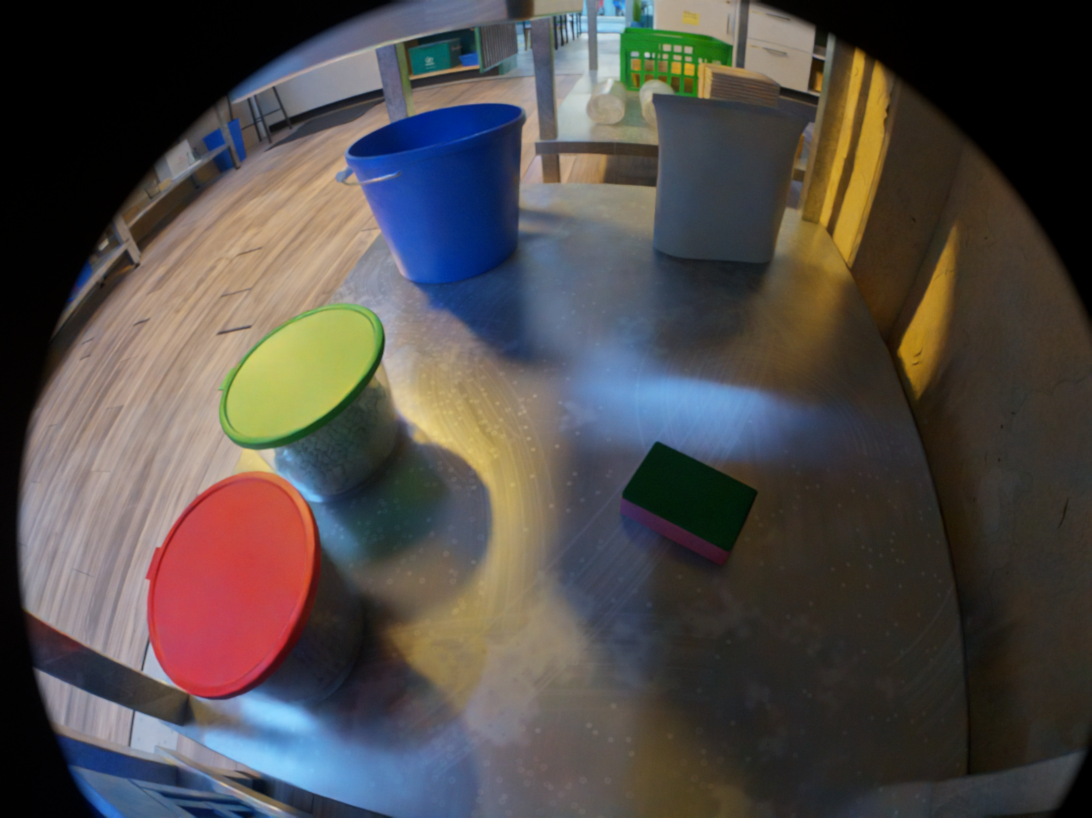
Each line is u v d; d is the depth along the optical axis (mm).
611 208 708
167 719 326
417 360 542
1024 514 420
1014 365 418
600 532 432
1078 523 315
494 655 386
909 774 317
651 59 1290
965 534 556
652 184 1100
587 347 539
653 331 550
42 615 572
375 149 512
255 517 312
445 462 472
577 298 583
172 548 303
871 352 541
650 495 409
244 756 340
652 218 689
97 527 667
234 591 285
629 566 417
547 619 399
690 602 401
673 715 360
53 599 590
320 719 360
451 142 411
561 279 605
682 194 535
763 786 329
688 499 406
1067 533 335
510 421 492
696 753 345
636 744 351
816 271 626
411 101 587
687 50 1835
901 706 346
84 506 696
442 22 211
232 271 1060
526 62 2526
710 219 565
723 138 454
